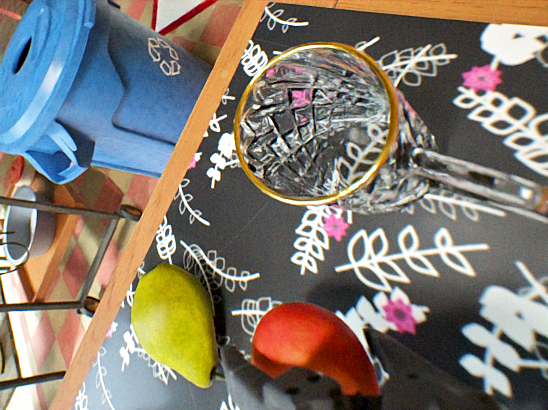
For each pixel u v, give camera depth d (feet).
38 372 5.784
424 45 0.811
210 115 1.259
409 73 0.816
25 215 5.504
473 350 0.615
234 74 1.228
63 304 4.665
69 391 1.352
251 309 0.918
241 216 1.028
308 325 0.582
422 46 0.814
